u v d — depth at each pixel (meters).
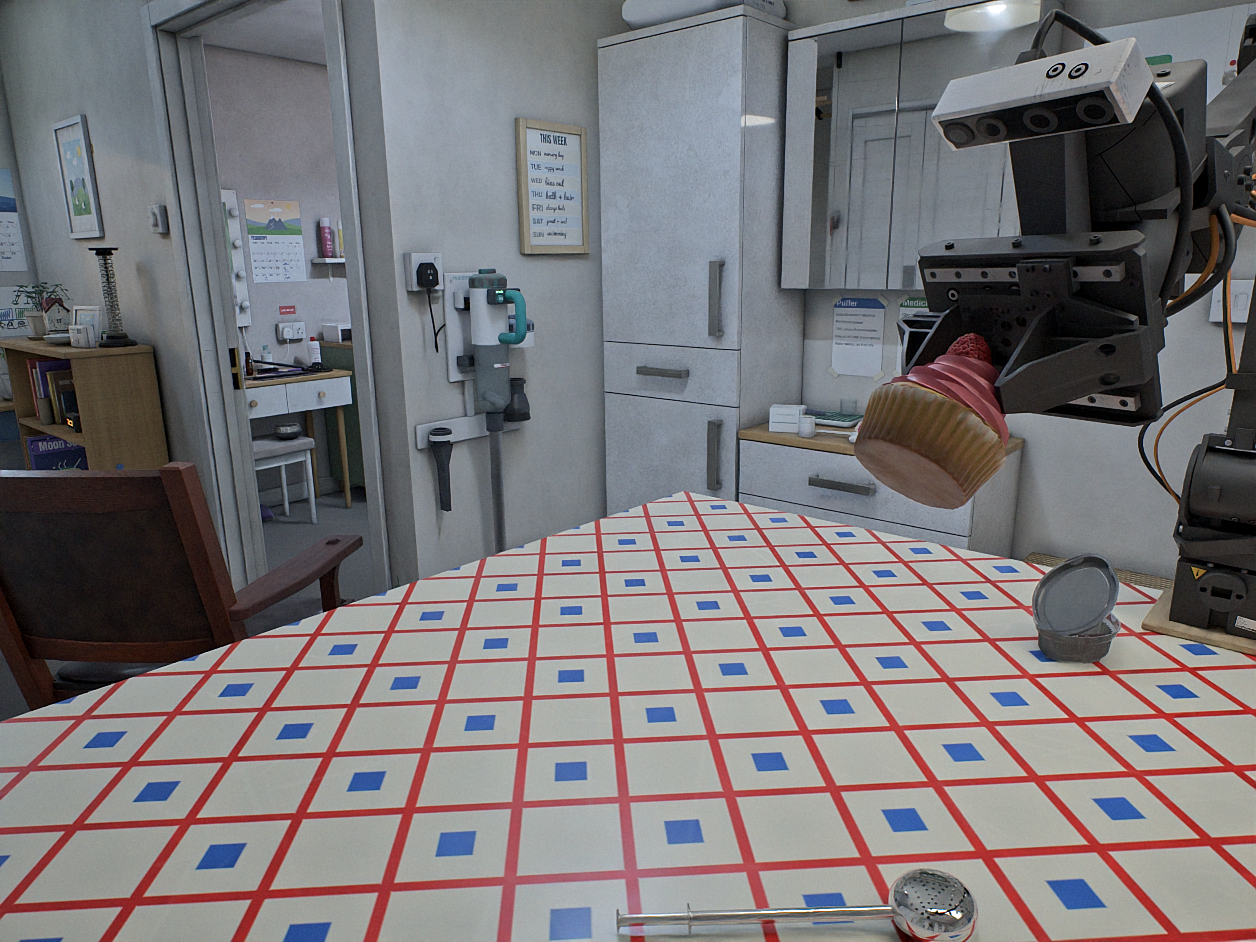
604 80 2.302
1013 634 0.886
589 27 2.341
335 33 1.943
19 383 3.371
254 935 0.502
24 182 3.606
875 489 2.014
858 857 0.560
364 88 1.938
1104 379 0.403
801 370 2.453
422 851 0.572
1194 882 0.534
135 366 2.966
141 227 2.900
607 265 2.421
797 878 0.542
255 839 0.586
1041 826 0.588
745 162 2.093
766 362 2.304
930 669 0.813
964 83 0.414
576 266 2.440
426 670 0.826
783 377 2.383
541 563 1.113
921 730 0.709
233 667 0.838
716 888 0.535
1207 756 0.667
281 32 3.914
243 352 4.473
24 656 1.715
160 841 0.586
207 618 1.658
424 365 2.096
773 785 0.638
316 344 4.599
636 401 2.448
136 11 2.614
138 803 0.627
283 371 4.462
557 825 0.596
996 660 0.829
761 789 0.633
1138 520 1.964
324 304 4.777
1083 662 0.820
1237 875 0.539
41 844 0.584
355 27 1.917
